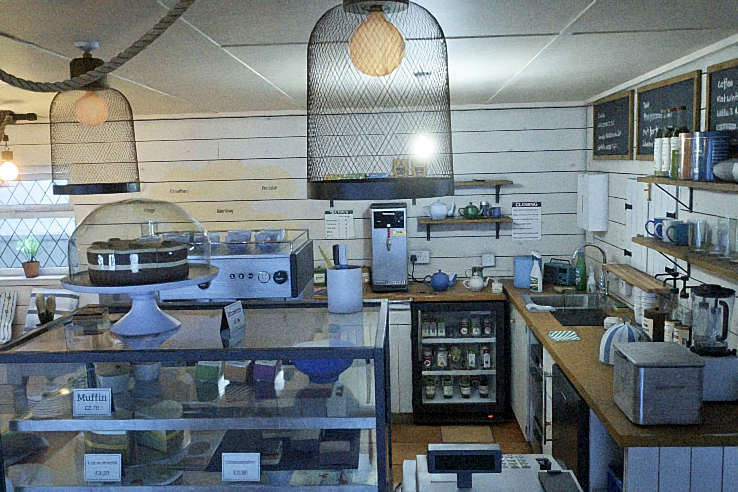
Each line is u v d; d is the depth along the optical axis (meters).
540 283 4.636
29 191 5.479
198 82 3.603
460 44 2.764
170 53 2.795
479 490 1.447
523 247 5.163
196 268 1.493
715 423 2.343
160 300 2.979
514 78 3.705
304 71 3.335
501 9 2.205
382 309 1.501
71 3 2.001
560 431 3.086
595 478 2.757
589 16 2.303
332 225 5.209
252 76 3.402
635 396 2.328
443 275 4.772
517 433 4.619
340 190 1.339
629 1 2.145
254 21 2.281
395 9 1.441
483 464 1.439
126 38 2.491
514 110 5.044
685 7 2.242
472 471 1.443
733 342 2.836
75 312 1.559
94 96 2.557
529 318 3.919
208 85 3.721
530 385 4.184
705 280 3.089
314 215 5.209
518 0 2.098
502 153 5.086
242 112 5.110
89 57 2.547
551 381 3.455
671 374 2.301
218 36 2.498
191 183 5.223
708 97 2.971
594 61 3.262
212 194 5.226
